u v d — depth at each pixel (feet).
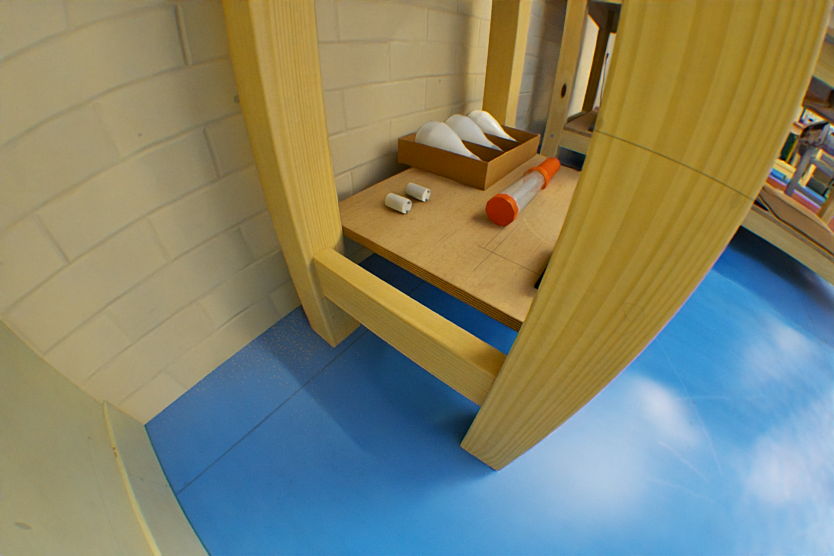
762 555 0.501
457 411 1.354
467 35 1.852
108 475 0.624
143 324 1.014
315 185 1.033
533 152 1.940
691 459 1.015
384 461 1.169
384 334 1.125
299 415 1.310
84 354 0.790
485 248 1.140
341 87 1.337
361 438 1.245
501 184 1.588
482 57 2.140
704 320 1.717
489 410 0.846
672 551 0.711
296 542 0.873
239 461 1.101
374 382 1.468
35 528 0.210
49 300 0.621
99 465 0.614
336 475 1.109
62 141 0.508
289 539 0.878
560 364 0.549
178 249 1.051
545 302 0.496
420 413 1.347
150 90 0.684
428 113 1.982
